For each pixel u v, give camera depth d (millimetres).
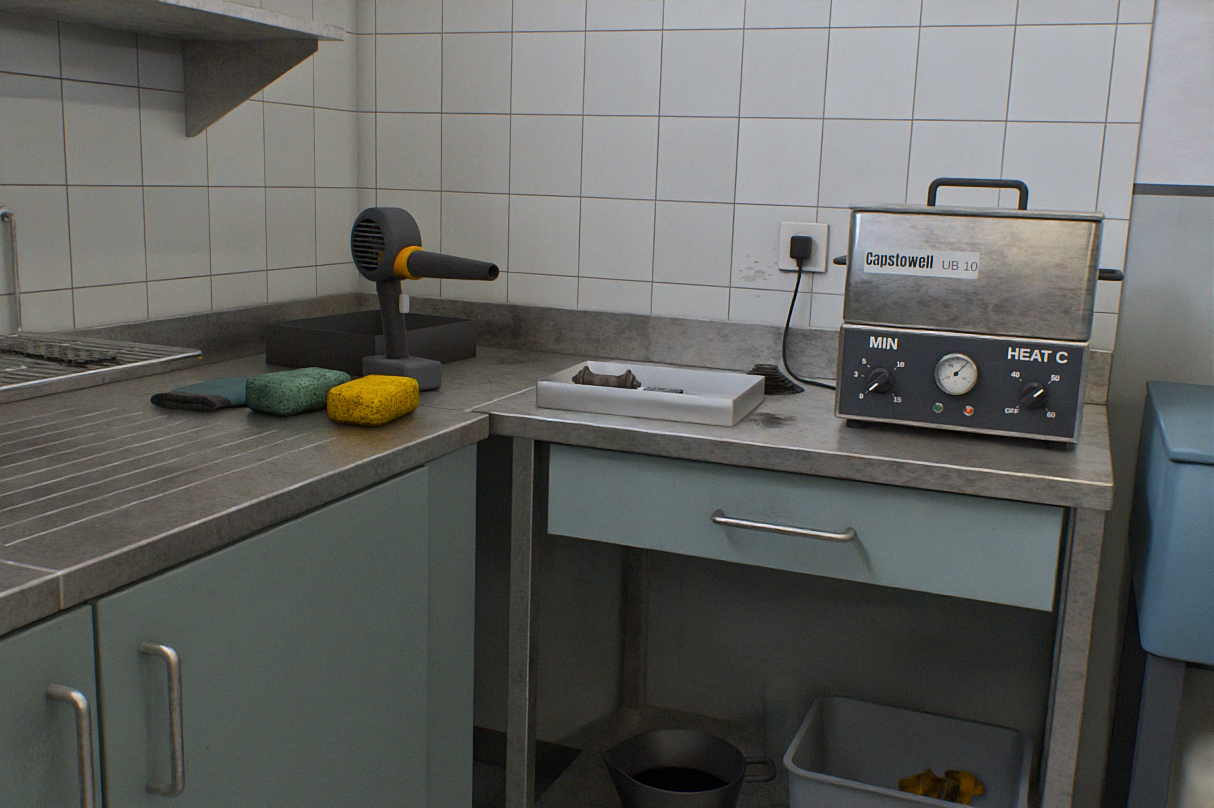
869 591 2129
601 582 2331
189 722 1148
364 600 1422
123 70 1779
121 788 1070
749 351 2122
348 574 1383
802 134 2033
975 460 1493
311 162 2233
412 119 2310
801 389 1955
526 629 1757
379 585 1450
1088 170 1874
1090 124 1862
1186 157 1825
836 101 2002
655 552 2276
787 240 2064
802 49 2009
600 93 2157
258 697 1246
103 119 1753
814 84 2011
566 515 1700
